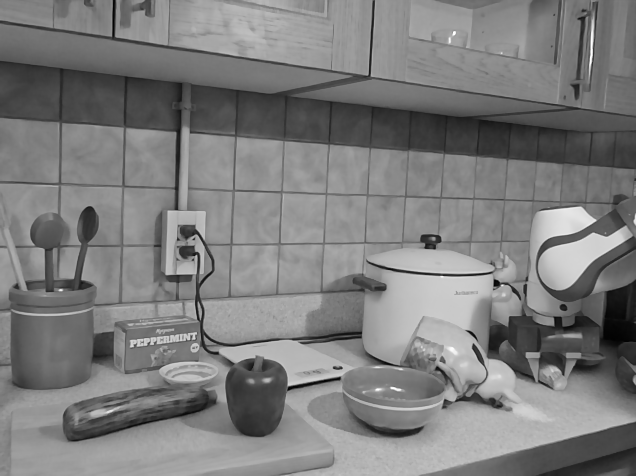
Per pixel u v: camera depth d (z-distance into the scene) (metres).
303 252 1.338
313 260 1.352
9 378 0.986
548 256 0.920
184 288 1.213
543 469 0.837
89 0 0.728
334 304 1.362
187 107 1.156
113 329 1.129
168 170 1.174
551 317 1.041
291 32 0.908
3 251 1.048
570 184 1.744
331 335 1.343
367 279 1.157
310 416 0.896
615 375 1.170
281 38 0.901
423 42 1.029
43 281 1.035
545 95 1.184
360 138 1.380
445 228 1.531
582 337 1.028
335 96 1.245
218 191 1.229
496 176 1.599
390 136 1.421
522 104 1.221
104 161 1.115
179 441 0.741
